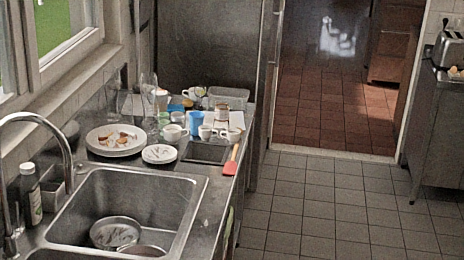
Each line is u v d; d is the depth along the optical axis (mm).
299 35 7328
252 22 3348
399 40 5607
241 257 3286
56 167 2161
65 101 2243
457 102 3511
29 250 1831
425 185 4114
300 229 3559
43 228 1938
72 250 1842
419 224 3672
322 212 3740
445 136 3617
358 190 4007
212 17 3374
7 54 2030
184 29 3433
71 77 2450
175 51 3503
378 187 4057
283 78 5914
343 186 4046
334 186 4044
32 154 2069
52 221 1976
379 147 4617
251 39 3393
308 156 4421
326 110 5234
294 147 4542
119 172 2314
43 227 1943
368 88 5781
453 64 3590
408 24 5527
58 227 2017
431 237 3552
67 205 2080
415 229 3621
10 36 2011
